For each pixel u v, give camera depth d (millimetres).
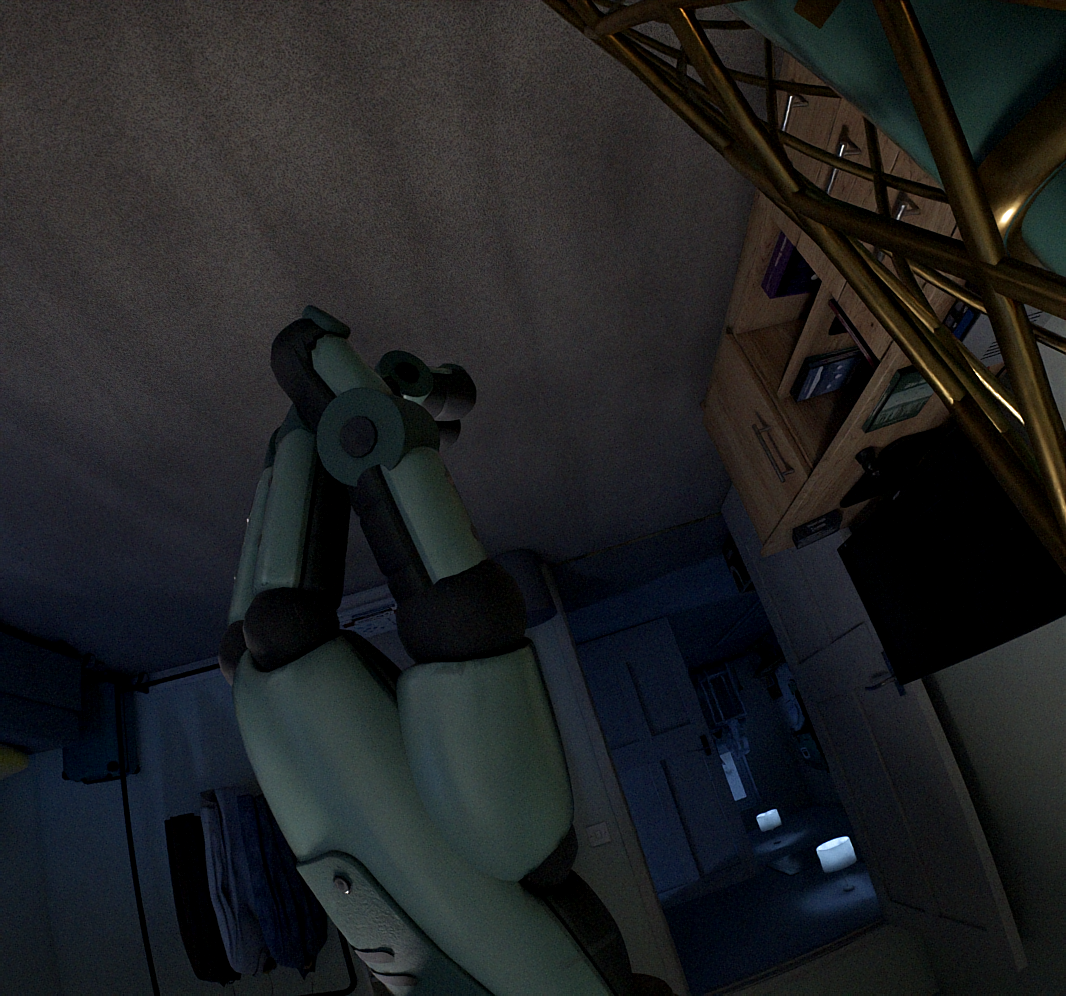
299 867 80
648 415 1920
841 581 1888
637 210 1184
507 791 75
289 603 82
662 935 2042
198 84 711
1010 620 1032
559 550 2705
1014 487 146
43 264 847
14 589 1661
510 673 80
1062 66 179
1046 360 984
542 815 78
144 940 1867
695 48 172
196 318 1083
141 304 1005
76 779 2246
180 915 1736
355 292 1168
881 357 948
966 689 1490
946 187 114
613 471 2189
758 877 4933
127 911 2150
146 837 2310
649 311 1480
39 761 2477
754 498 1685
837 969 1907
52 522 1450
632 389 1766
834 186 904
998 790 1392
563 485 2172
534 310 1369
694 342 1645
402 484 82
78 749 2260
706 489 2590
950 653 1238
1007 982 1364
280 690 78
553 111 937
